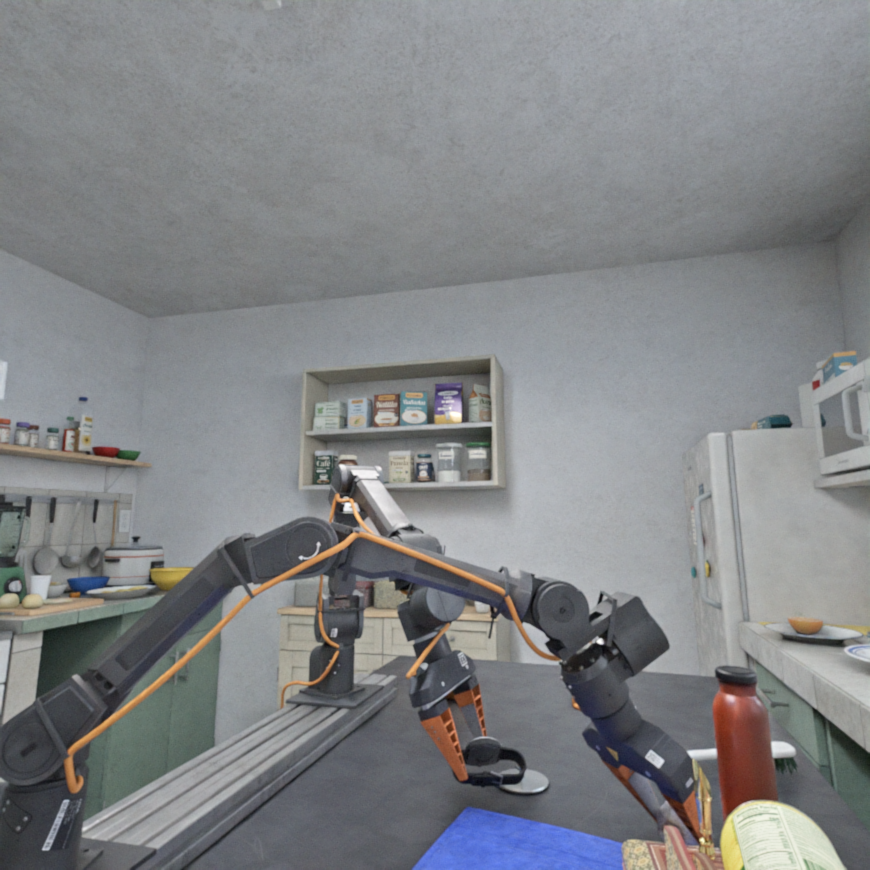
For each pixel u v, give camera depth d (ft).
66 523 8.963
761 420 6.428
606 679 2.038
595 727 2.136
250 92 5.266
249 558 1.908
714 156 6.218
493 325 9.145
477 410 8.460
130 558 9.019
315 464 8.886
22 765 1.735
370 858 2.154
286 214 7.270
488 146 5.995
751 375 8.093
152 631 1.887
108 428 9.839
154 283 9.328
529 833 2.290
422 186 6.680
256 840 2.287
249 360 10.178
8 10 4.511
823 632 4.933
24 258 8.506
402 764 2.967
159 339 10.724
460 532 8.780
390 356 9.512
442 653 2.650
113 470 9.899
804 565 5.623
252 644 9.356
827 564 5.578
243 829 2.369
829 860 1.269
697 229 7.721
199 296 9.843
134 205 7.093
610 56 4.895
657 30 4.658
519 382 8.901
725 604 5.744
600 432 8.484
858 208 7.303
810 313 8.030
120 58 4.919
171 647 1.920
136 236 7.838
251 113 5.525
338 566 2.013
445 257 8.431
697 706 3.914
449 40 4.716
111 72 5.067
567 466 8.529
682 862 1.420
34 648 6.316
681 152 6.140
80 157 6.204
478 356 8.264
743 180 6.657
